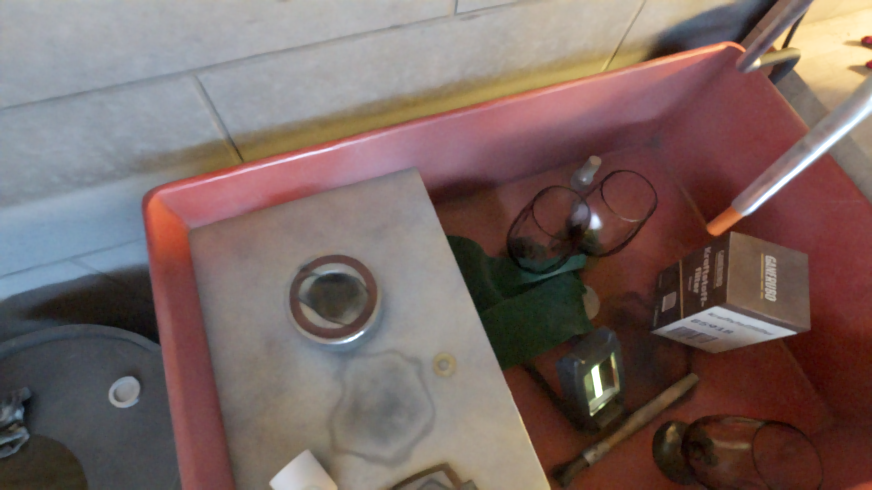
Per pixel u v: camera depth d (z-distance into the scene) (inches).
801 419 23.47
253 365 17.82
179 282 17.07
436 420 17.53
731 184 25.24
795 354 24.55
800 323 18.87
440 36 18.08
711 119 25.22
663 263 26.52
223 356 17.87
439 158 22.25
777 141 22.04
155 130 17.10
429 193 25.32
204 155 19.30
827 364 22.98
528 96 20.29
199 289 18.86
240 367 17.75
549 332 23.25
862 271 20.14
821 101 22.62
